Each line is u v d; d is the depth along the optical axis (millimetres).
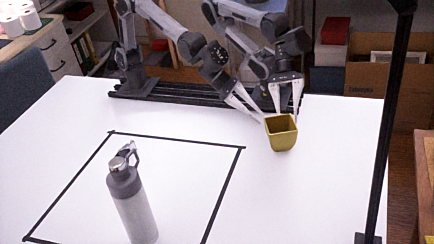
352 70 2343
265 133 1336
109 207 1178
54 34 2736
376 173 811
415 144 1385
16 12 2733
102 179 1273
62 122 1544
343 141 1258
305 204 1091
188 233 1069
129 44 1468
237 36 1395
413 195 2151
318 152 1235
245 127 1374
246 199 1130
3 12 2989
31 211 1210
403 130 2508
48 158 1389
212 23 1415
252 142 1310
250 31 3066
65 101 1656
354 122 1319
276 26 1215
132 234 1014
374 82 2361
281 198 1117
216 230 1064
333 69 2807
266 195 1132
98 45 3785
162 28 1230
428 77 2243
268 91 1395
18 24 2550
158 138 1391
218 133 1368
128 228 1002
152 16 1238
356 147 1231
